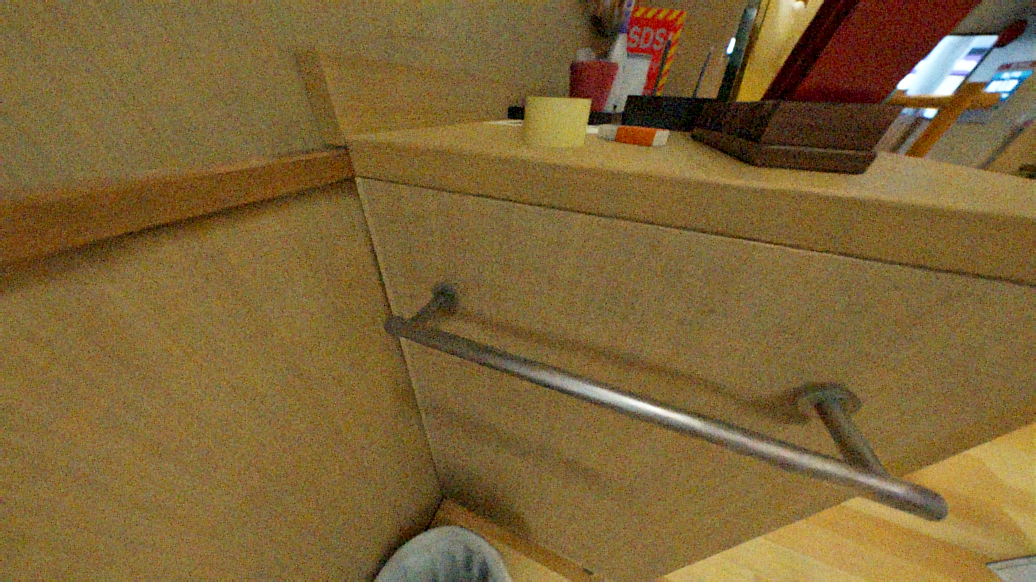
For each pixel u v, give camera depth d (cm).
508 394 33.2
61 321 12.4
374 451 38.2
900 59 14.1
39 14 11.1
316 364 25.6
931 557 71.9
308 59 18.9
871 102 15.7
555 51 68.3
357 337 29.5
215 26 15.5
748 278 16.5
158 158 14.9
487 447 44.2
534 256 21.1
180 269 15.5
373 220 25.3
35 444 12.6
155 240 14.4
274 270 20.1
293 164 18.9
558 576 66.1
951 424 16.8
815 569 69.0
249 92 17.6
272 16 17.6
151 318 15.0
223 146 17.1
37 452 12.7
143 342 14.9
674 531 37.0
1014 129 409.0
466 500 66.1
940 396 16.2
